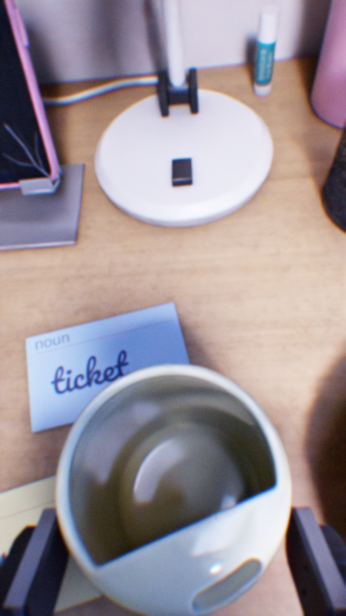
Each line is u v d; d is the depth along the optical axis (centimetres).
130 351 27.7
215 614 20.9
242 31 39.0
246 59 41.3
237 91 38.8
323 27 38.8
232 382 14.1
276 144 35.2
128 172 32.8
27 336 29.2
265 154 32.5
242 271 29.9
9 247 32.4
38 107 26.1
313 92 35.7
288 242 30.6
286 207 32.1
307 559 12.0
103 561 13.8
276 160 34.4
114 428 17.7
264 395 25.7
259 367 26.5
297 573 13.0
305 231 30.9
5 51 24.3
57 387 27.0
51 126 39.1
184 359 27.0
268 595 21.1
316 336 27.1
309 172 33.5
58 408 26.4
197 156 32.8
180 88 33.3
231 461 23.5
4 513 23.9
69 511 12.9
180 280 30.1
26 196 34.7
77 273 31.2
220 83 39.5
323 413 24.8
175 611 11.3
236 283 29.5
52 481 24.4
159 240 31.9
